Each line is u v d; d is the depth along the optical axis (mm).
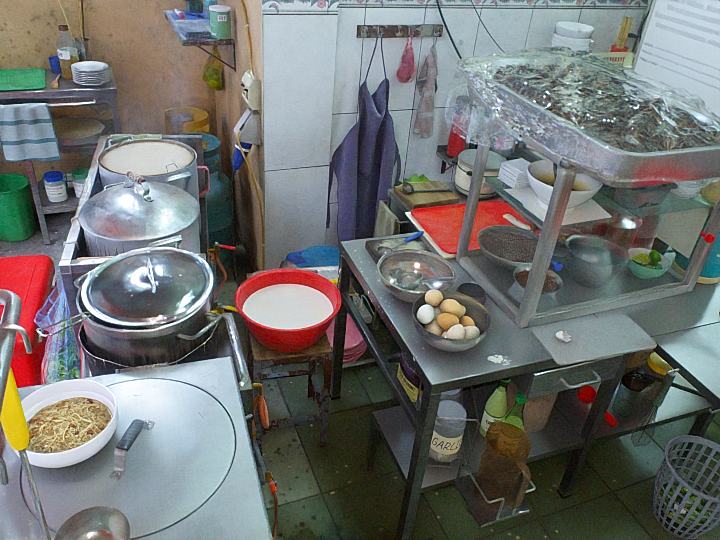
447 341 1437
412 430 1804
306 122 2399
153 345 1313
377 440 1905
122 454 1046
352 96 2435
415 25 2359
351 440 2098
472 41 2506
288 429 2117
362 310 2644
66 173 3051
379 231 2275
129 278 1388
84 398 1149
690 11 1449
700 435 2076
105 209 1613
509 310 1642
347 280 1962
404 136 2628
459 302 1598
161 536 965
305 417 1983
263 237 2592
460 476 1681
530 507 1934
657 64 1555
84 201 1805
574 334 1598
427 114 2534
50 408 1130
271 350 1817
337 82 2379
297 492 1910
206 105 3192
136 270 1412
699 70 1450
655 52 1556
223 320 1658
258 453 1825
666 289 1790
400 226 2218
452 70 2543
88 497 1011
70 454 1010
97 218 1600
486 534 1843
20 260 2199
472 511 1594
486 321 1535
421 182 2478
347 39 2302
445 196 2192
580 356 1526
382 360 1725
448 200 2177
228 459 1096
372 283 1732
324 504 1883
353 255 1847
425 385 1445
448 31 2412
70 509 990
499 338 1573
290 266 2140
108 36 2847
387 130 2503
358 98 2453
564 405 1941
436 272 1754
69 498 1007
